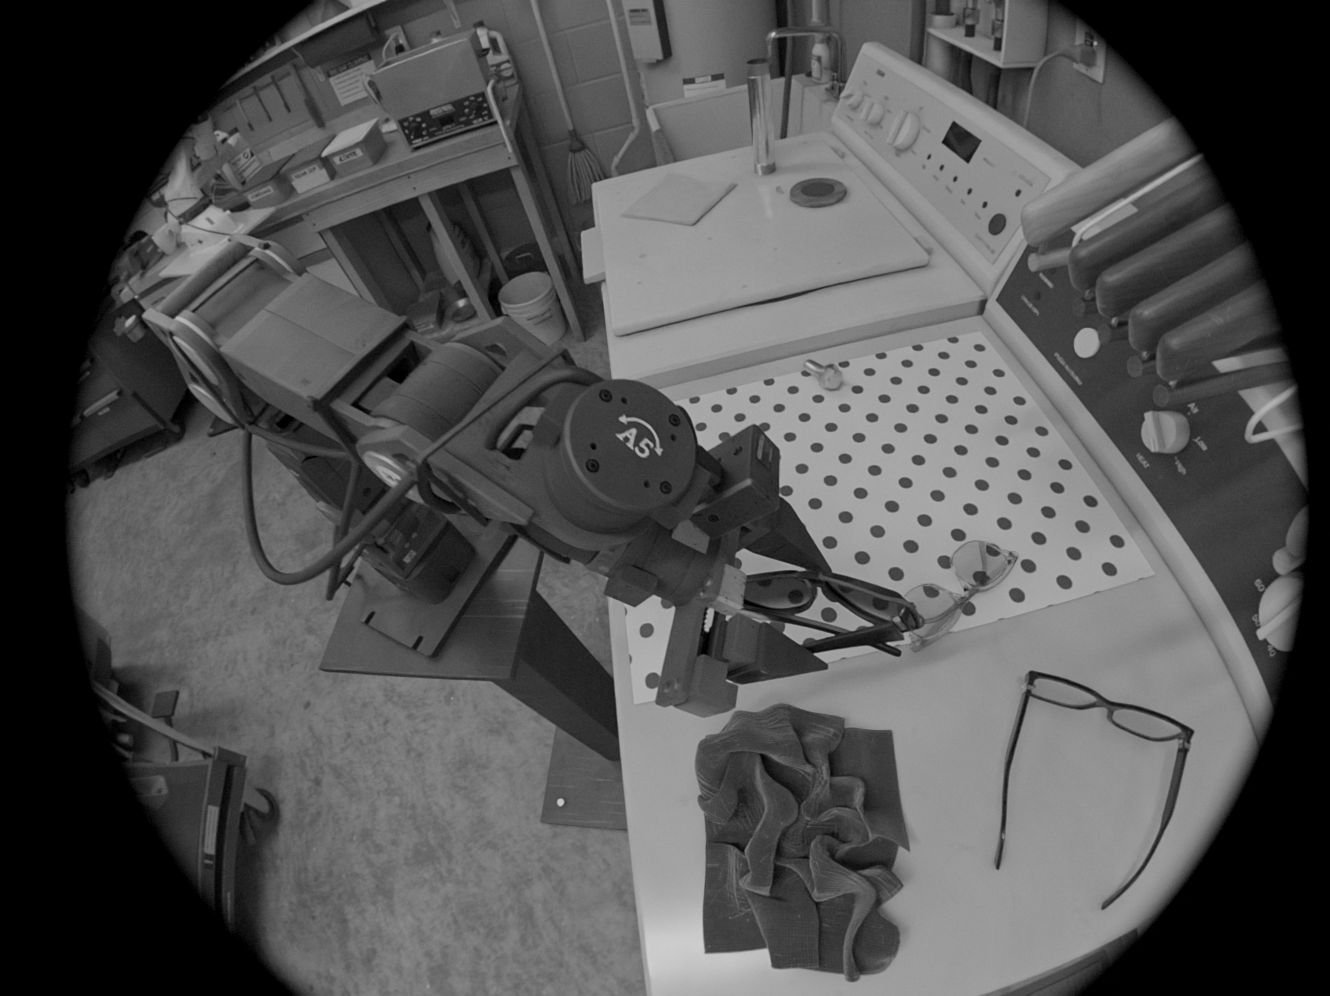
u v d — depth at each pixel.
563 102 2.035
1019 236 0.671
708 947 0.373
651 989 0.363
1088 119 0.672
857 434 0.627
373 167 1.634
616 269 0.885
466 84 1.510
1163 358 0.219
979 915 0.354
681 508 0.222
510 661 0.540
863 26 1.238
